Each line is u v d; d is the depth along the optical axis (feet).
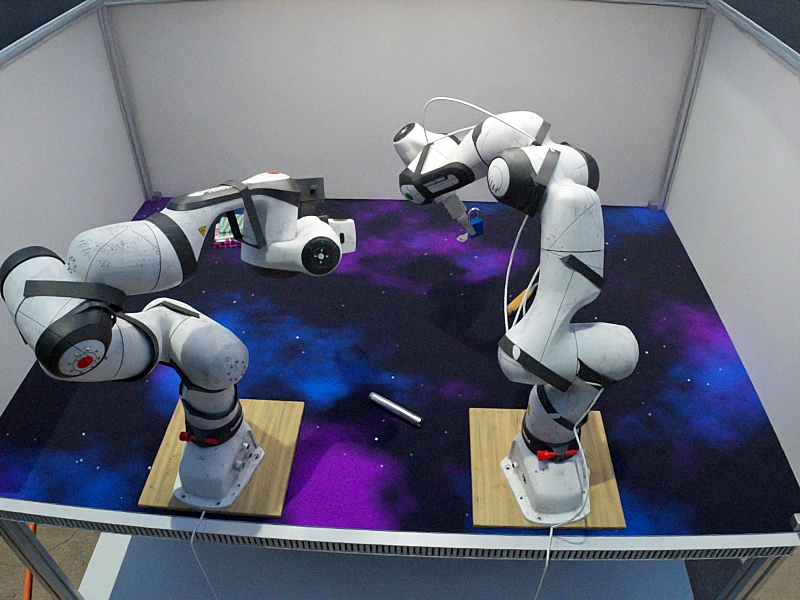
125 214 6.954
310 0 5.980
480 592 5.890
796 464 4.255
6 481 4.298
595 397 3.759
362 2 5.971
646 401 4.883
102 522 4.079
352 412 4.849
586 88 6.382
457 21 6.038
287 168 7.183
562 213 3.415
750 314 5.077
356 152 7.011
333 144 6.963
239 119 6.824
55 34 5.169
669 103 6.410
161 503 4.150
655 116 6.515
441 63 6.318
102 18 6.065
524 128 3.739
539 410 3.878
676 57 6.095
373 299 5.925
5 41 7.548
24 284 2.708
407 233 6.799
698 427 4.660
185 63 6.438
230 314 5.775
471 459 4.442
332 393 5.005
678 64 6.139
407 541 3.996
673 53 6.072
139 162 7.109
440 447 4.578
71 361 2.649
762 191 4.894
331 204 7.297
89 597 5.790
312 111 6.727
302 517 4.128
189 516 4.123
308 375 5.162
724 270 5.591
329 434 4.682
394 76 6.434
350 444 4.607
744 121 5.186
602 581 5.932
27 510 4.125
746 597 4.623
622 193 7.131
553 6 5.881
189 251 3.065
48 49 5.235
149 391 5.023
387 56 6.303
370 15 6.048
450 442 4.612
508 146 3.809
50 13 7.302
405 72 6.400
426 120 6.724
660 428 4.666
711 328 5.544
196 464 4.098
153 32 6.232
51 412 4.833
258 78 6.516
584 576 5.983
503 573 6.041
